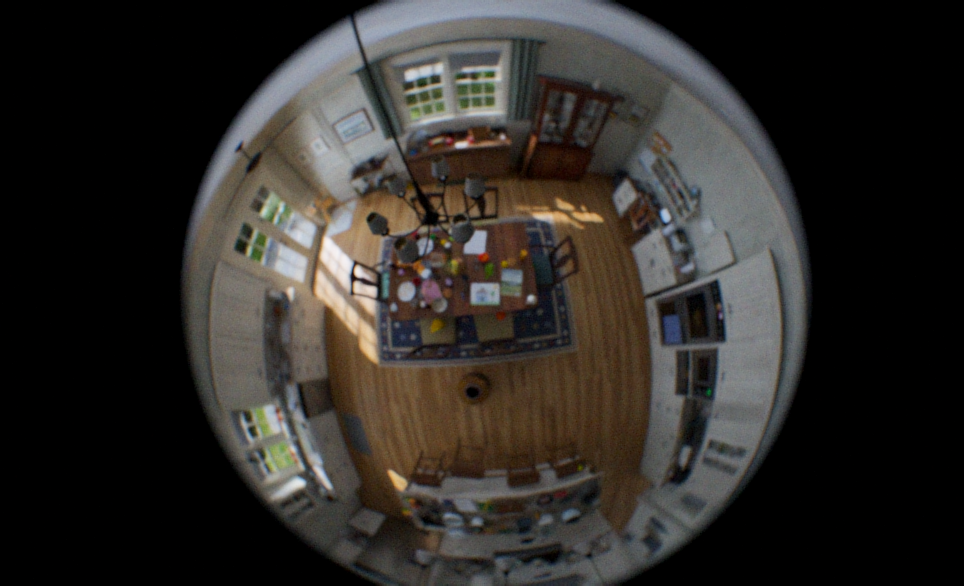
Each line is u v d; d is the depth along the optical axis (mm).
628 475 1941
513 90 1590
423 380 2442
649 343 2580
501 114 2070
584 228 3005
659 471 1356
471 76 5543
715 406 962
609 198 3206
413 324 2608
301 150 1333
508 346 2570
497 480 1865
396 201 3093
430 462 2117
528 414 2360
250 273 1048
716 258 1282
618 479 1940
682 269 1880
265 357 1210
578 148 2445
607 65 836
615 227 3044
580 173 2962
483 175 2960
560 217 3037
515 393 2431
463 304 1917
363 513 1266
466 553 879
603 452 2152
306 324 2012
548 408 2379
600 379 2467
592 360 2534
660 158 1792
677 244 1887
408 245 819
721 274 1068
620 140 2348
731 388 699
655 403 2131
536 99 1749
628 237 3010
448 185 3129
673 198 1922
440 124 2144
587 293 2754
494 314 2194
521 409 2378
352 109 1247
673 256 1923
